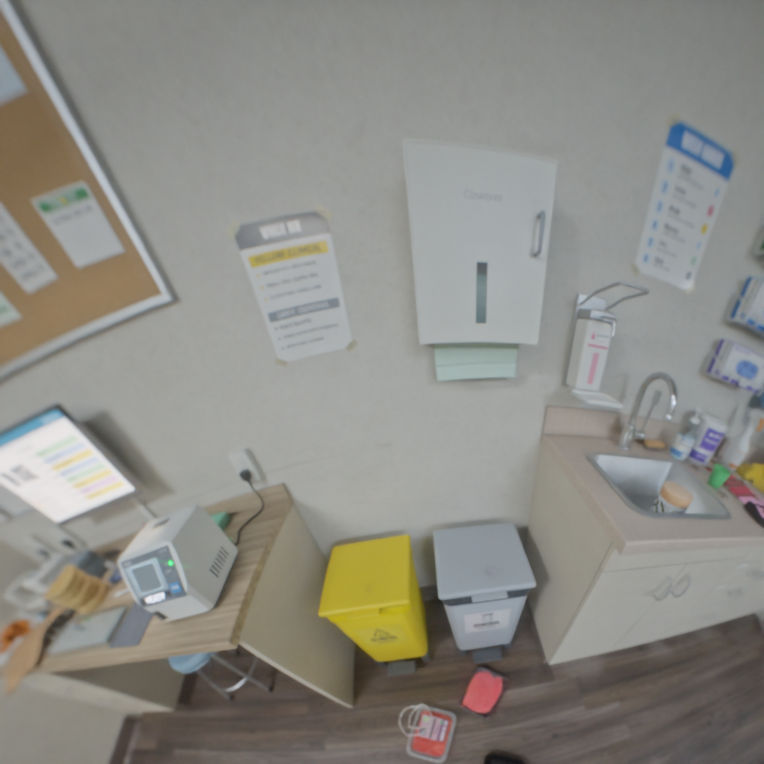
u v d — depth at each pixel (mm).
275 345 404
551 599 1011
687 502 642
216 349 353
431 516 1024
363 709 1109
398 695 1160
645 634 1119
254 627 565
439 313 392
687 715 1131
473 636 1106
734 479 760
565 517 774
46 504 336
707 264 351
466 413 709
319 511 869
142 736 828
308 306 362
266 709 1048
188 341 312
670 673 1260
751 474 808
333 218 240
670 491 653
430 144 152
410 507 965
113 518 533
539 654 1308
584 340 497
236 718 996
